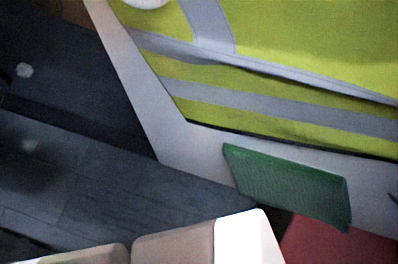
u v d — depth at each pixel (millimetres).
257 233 95
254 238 94
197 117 1074
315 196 1119
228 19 834
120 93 3212
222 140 1116
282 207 1204
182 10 856
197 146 1170
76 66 3159
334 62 814
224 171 1212
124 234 3345
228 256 94
